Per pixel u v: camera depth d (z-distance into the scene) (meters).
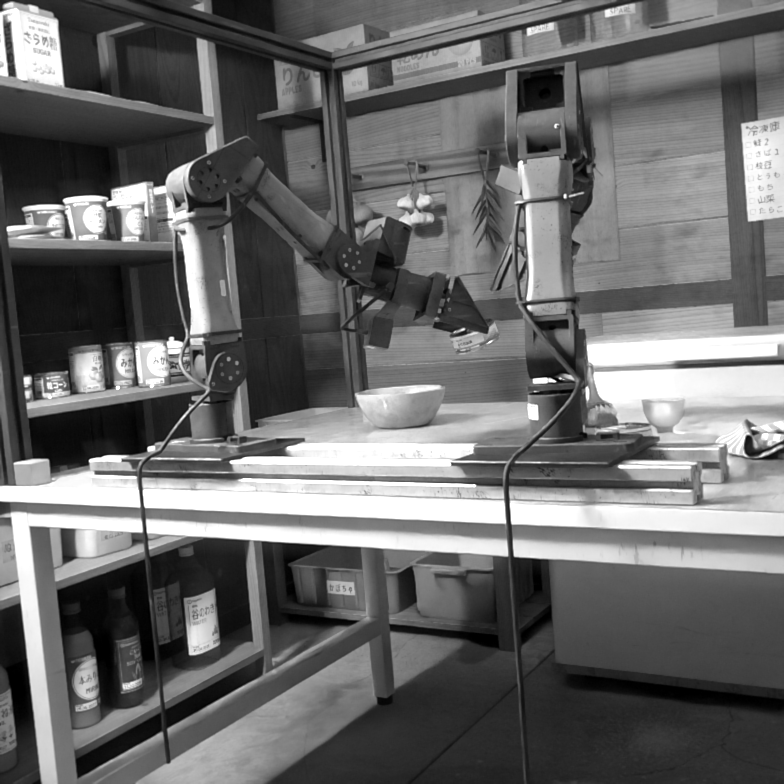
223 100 3.136
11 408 1.533
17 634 2.407
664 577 2.282
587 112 2.862
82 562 2.184
